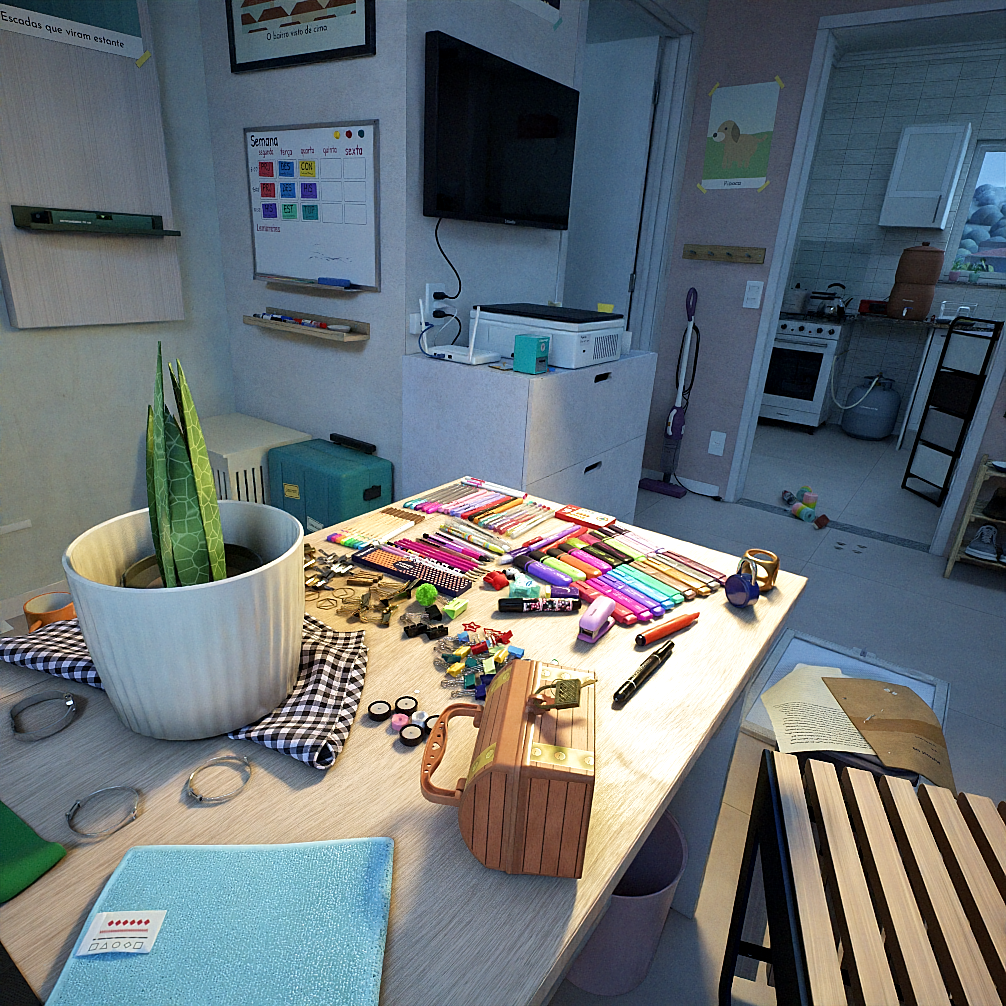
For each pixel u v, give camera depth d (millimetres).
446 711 602
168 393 2359
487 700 586
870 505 3631
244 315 2238
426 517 1170
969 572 2893
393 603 878
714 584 973
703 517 3316
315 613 853
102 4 1851
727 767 1150
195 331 2380
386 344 2033
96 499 2253
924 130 4359
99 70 1888
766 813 1025
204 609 561
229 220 2306
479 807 489
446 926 474
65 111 1849
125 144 1990
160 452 584
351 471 1995
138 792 569
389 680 733
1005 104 4335
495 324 2021
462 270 2108
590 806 477
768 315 3176
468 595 920
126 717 619
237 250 2325
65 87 1834
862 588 2687
